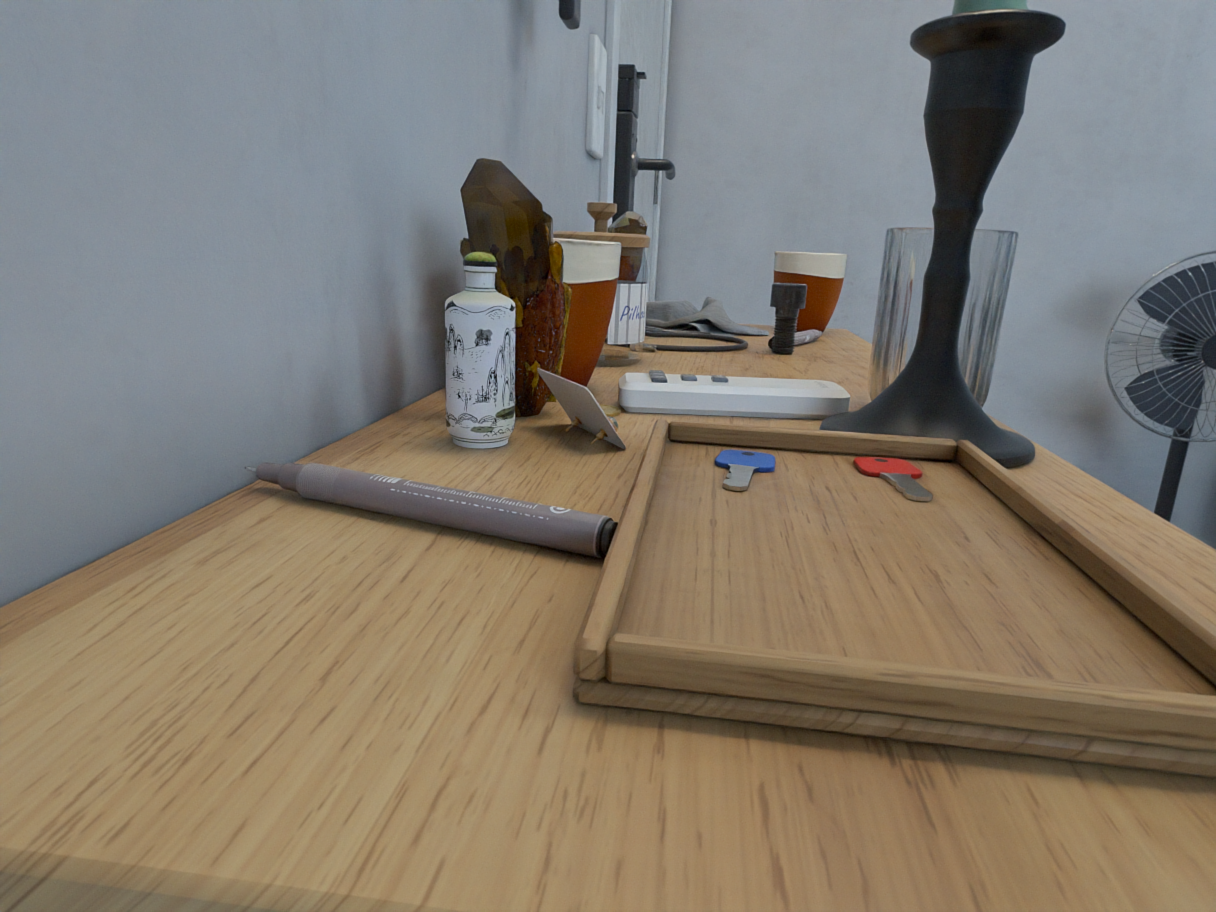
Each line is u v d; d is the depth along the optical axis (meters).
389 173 0.371
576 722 0.142
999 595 0.193
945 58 0.322
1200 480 1.950
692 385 0.410
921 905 0.106
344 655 0.162
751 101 1.867
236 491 0.261
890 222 1.893
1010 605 0.188
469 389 0.317
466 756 0.132
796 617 0.176
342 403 0.340
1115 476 1.974
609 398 0.448
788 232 1.930
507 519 0.222
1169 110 1.760
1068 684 0.136
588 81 0.872
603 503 0.264
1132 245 1.837
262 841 0.112
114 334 0.208
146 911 0.106
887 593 0.191
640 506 0.220
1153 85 1.752
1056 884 0.111
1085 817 0.124
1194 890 0.111
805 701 0.140
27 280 0.181
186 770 0.126
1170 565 0.231
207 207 0.242
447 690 0.151
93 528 0.206
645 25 1.396
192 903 0.105
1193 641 0.161
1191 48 1.726
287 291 0.290
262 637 0.168
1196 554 0.241
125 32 0.205
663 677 0.143
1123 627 0.179
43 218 0.184
